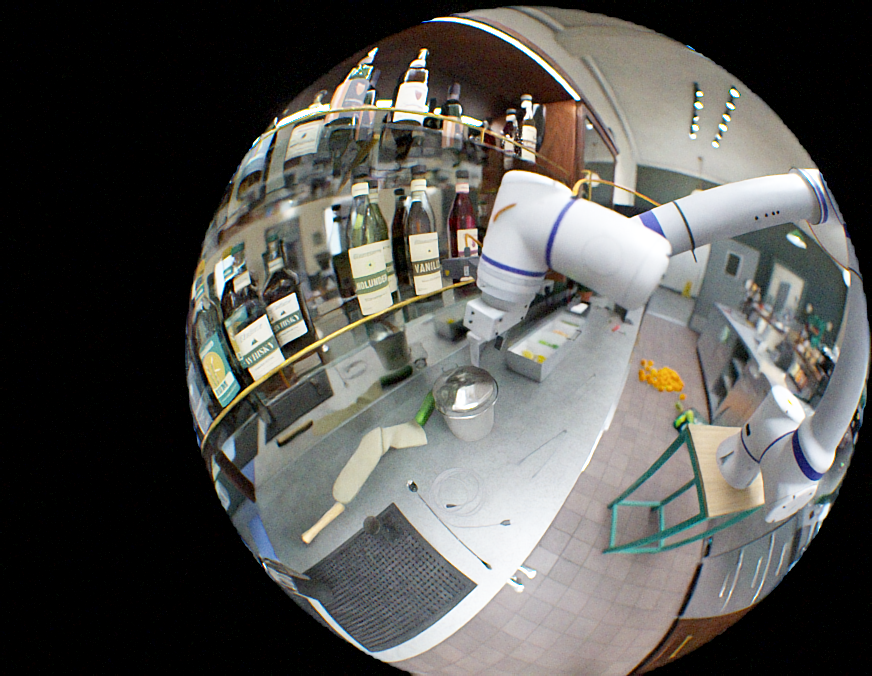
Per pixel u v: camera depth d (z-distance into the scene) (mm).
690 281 5596
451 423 495
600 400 700
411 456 477
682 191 2462
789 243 1352
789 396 248
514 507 396
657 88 548
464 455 505
